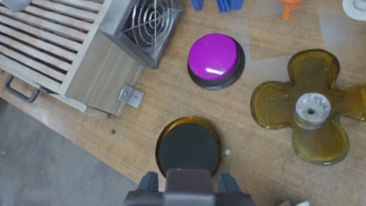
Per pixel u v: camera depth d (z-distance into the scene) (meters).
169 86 0.409
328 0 0.353
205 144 0.342
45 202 1.538
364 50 0.319
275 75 0.351
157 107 0.406
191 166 0.341
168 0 0.400
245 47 0.379
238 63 0.353
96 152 0.425
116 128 0.424
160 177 0.372
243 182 0.328
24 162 1.693
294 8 0.368
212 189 0.154
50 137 1.670
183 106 0.390
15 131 1.809
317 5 0.357
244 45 0.381
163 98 0.407
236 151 0.342
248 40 0.381
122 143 0.412
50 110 0.492
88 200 1.432
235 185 0.215
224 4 0.395
